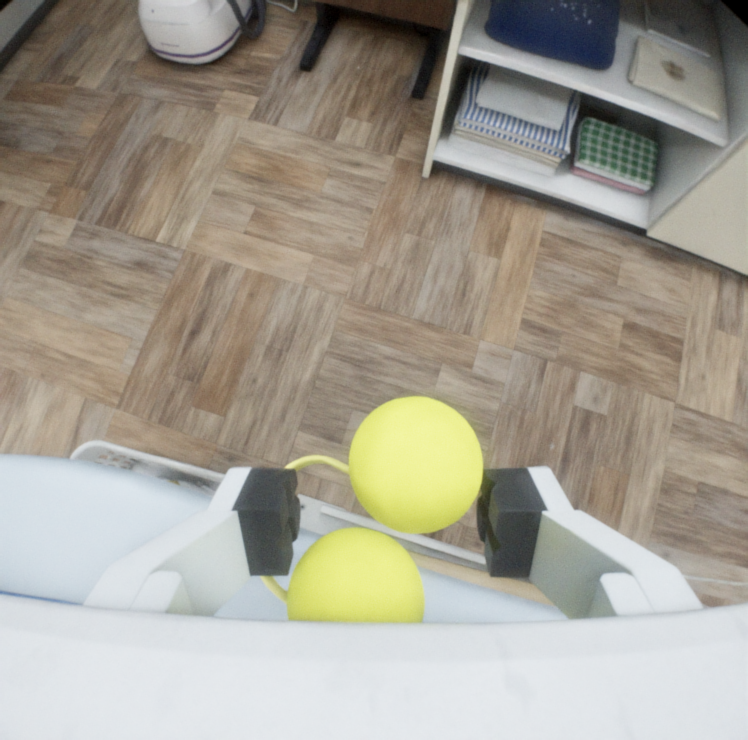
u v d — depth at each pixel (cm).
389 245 118.8
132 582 6.7
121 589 6.6
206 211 120.0
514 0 79.1
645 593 6.2
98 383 109.7
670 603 6.0
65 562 21.8
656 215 106.8
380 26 135.5
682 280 118.6
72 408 108.3
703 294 117.9
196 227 119.0
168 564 7.3
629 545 7.2
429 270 117.5
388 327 114.0
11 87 130.1
